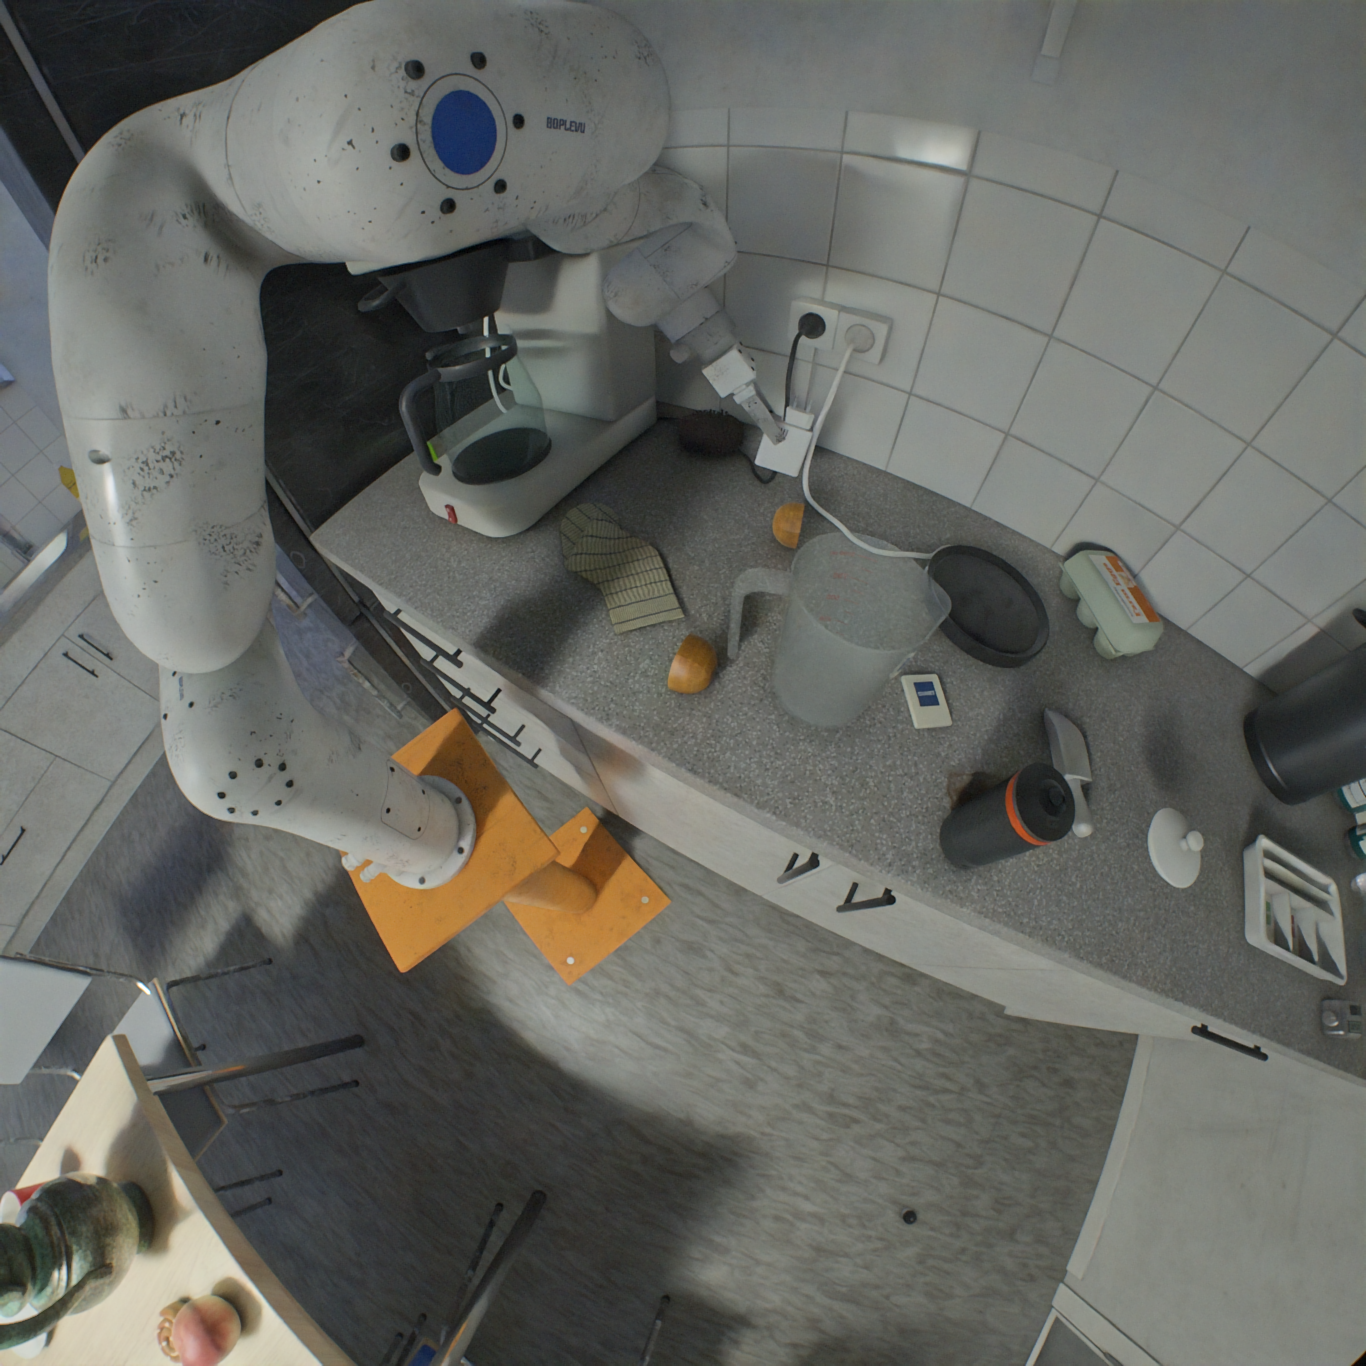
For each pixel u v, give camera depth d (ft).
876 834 1.168
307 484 1.950
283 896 3.578
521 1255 1.868
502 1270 1.324
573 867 3.850
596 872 3.823
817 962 3.321
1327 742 0.749
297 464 1.843
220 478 0.395
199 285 0.267
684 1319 1.546
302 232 0.282
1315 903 0.696
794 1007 3.120
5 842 2.290
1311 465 0.696
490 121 0.254
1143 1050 2.177
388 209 0.265
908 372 1.639
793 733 1.354
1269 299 0.529
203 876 3.585
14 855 2.392
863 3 0.574
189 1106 1.376
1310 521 0.791
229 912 3.399
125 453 0.280
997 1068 2.525
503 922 3.600
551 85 0.266
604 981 3.322
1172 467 1.133
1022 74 0.546
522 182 0.344
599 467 2.137
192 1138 1.257
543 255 1.154
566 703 1.442
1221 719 1.216
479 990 3.244
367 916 3.553
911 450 1.925
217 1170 1.831
